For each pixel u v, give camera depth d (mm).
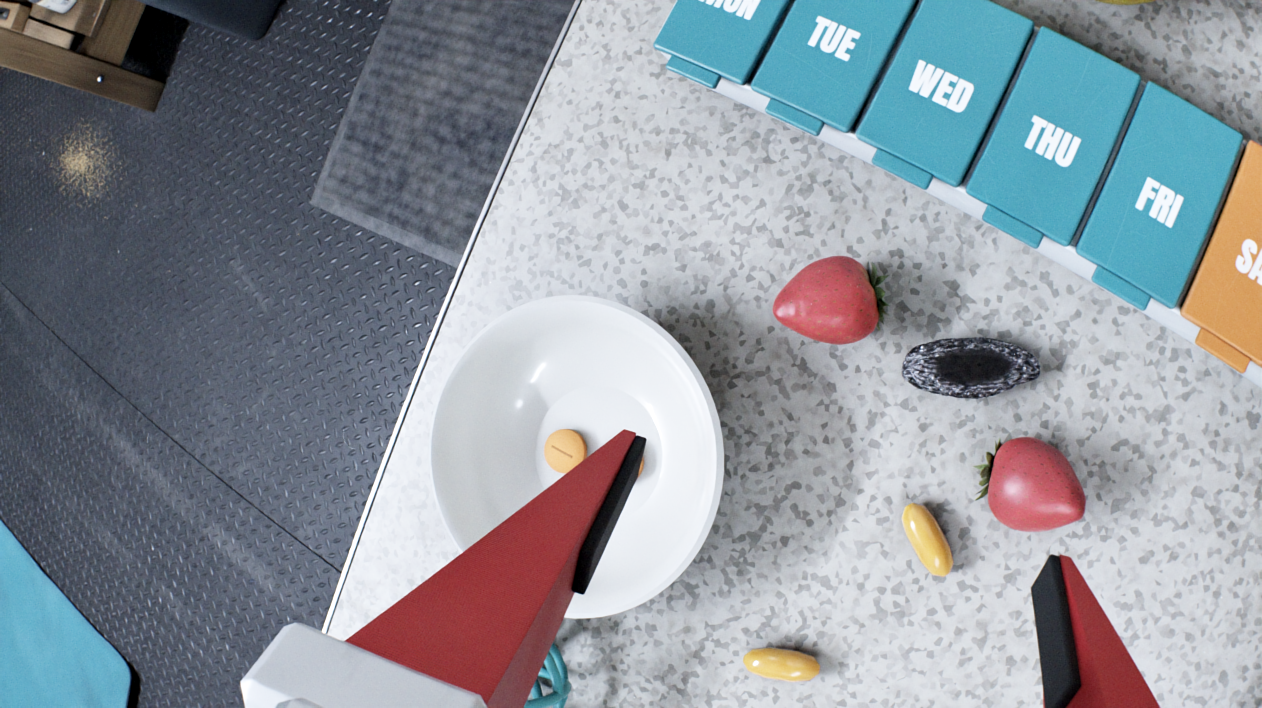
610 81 275
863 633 236
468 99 1365
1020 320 226
